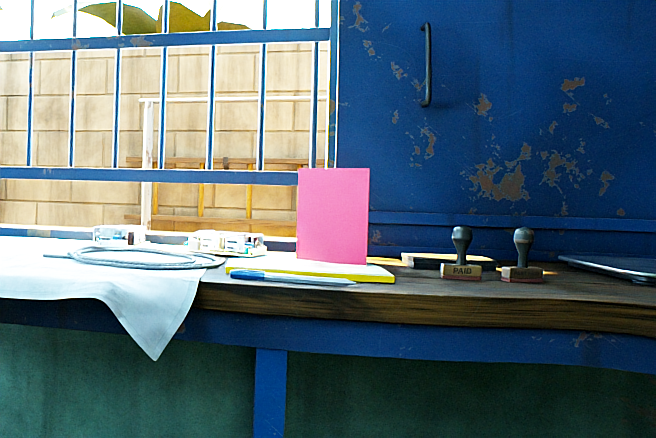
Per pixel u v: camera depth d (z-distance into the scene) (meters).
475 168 1.056
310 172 0.975
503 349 0.664
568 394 1.022
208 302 0.748
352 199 0.928
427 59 1.042
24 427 1.304
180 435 1.216
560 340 0.646
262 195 3.856
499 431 1.053
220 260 0.970
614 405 1.004
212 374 1.199
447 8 1.067
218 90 3.927
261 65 1.291
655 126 0.974
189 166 3.978
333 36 1.237
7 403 1.314
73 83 1.401
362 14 1.108
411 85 1.086
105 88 4.132
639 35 0.980
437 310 0.678
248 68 3.878
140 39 1.352
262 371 0.740
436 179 1.075
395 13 1.092
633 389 0.998
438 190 1.074
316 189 0.968
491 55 1.046
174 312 0.709
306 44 3.786
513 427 1.046
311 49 3.778
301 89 3.793
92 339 1.263
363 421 1.124
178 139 3.996
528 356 0.656
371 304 0.698
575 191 1.006
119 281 0.705
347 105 1.116
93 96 4.152
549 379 1.030
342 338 0.714
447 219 1.064
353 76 1.113
